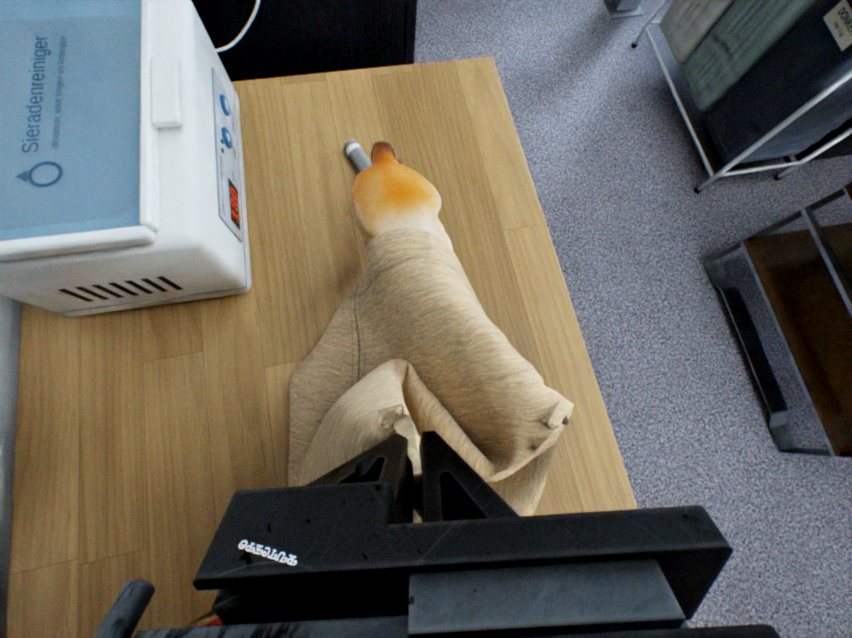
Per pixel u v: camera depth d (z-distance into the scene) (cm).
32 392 28.4
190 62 25.7
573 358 32.5
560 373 32.1
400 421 12.2
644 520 6.4
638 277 119.4
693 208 127.9
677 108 138.8
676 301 118.3
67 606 25.2
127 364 29.4
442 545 6.3
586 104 135.9
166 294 28.2
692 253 123.3
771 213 130.0
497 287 33.6
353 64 60.0
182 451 28.2
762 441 108.9
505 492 24.3
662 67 133.5
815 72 93.2
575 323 33.3
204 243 23.3
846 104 101.6
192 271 25.5
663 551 6.0
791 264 106.2
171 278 25.9
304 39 54.7
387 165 22.4
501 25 142.4
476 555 6.1
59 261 21.6
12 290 23.7
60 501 26.7
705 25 118.5
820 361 99.1
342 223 34.0
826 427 94.9
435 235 20.9
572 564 6.1
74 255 21.6
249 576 6.1
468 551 6.2
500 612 5.6
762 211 129.9
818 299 103.9
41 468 27.1
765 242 107.4
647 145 133.3
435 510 9.5
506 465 16.2
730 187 131.5
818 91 94.4
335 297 32.2
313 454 18.5
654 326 115.5
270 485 28.0
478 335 16.8
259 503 7.2
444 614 5.7
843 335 101.7
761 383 110.4
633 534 6.2
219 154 27.5
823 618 98.0
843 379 98.3
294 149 35.6
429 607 5.8
